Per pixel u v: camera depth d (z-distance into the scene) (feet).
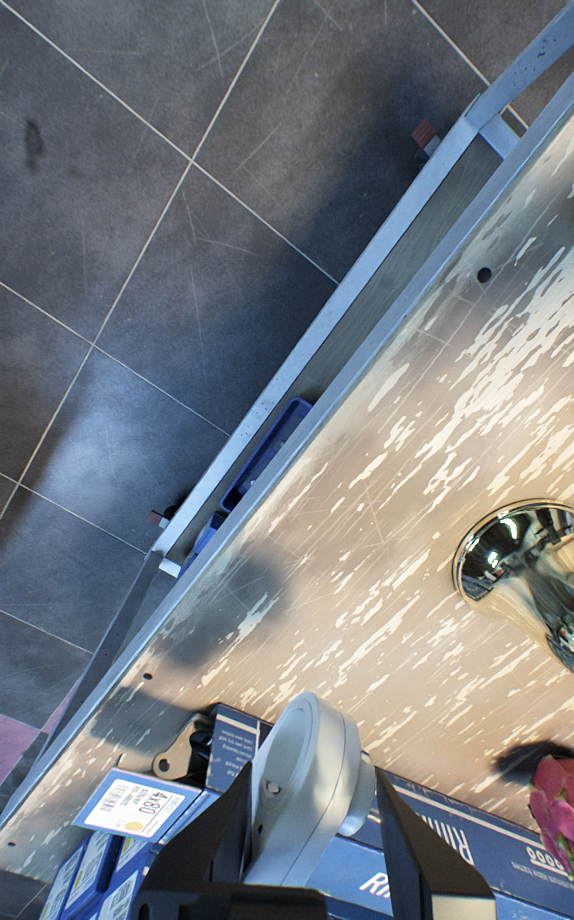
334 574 1.062
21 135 2.782
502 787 1.426
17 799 1.542
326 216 2.996
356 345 2.747
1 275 3.111
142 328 3.275
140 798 0.996
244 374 3.430
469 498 0.982
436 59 2.663
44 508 3.888
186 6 2.546
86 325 3.260
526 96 2.744
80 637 4.515
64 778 1.368
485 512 0.998
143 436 3.627
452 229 0.934
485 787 1.425
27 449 3.657
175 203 2.949
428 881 0.412
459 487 0.970
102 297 3.183
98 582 4.231
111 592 4.284
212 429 3.612
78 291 3.163
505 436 0.922
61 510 3.899
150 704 1.238
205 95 2.715
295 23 2.584
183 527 3.268
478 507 0.992
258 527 1.004
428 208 2.447
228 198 2.942
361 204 2.970
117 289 3.163
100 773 1.361
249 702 1.241
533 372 0.867
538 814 1.202
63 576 4.195
